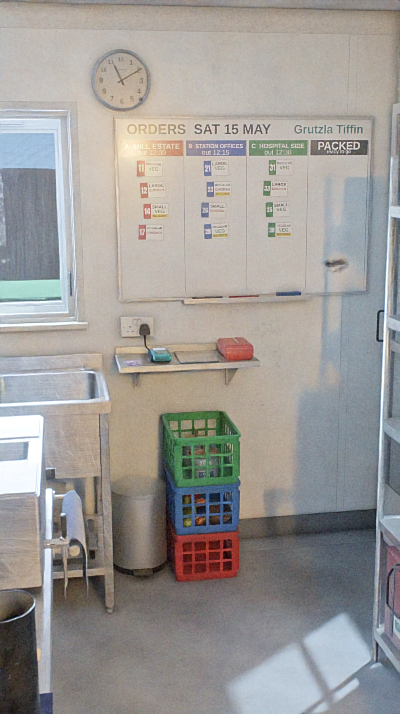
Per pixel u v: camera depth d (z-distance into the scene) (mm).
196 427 4003
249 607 3494
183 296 3848
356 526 4238
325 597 3572
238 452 3629
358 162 3850
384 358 2855
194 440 3573
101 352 3851
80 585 3693
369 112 3821
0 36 3501
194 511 3655
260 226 3838
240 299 3830
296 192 3832
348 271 3952
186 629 3330
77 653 3170
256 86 3714
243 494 4115
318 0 3500
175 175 3727
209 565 3863
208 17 3621
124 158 3676
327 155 3820
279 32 3683
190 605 3514
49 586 1766
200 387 3964
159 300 3829
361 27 3736
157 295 3827
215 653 3162
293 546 4061
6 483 1747
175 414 3940
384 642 2969
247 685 2963
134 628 3340
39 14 3509
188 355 3771
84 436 3268
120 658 3134
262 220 3834
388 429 2842
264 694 2911
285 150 3784
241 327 3935
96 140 3651
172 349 3892
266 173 3791
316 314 3982
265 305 3932
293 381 4034
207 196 3767
